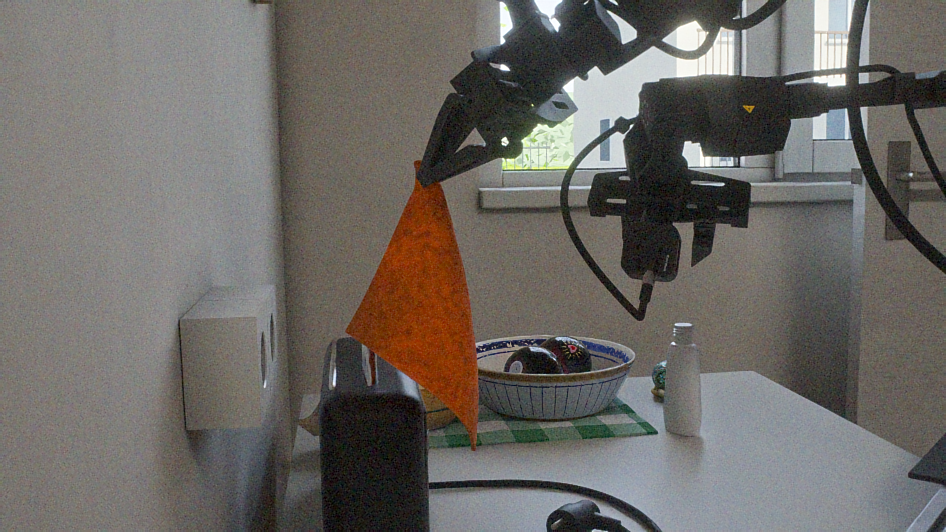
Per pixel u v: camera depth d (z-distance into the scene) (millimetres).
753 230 1681
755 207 1676
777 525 805
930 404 1558
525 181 1709
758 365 1713
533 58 611
